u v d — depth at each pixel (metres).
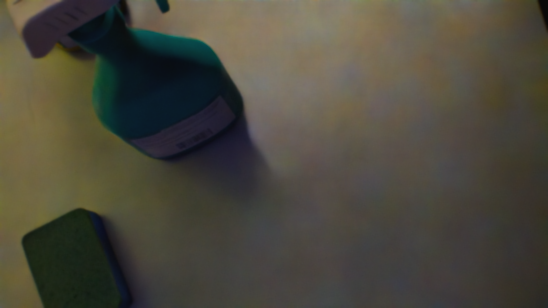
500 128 0.550
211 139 0.580
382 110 0.570
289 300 0.546
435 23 0.581
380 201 0.553
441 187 0.547
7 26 0.652
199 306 0.557
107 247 0.567
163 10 0.396
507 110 0.553
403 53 0.579
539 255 0.523
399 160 0.558
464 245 0.534
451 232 0.538
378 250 0.544
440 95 0.565
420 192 0.549
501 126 0.551
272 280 0.552
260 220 0.566
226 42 0.609
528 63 0.559
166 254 0.572
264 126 0.584
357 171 0.562
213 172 0.582
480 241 0.532
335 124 0.574
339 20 0.596
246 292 0.553
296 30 0.601
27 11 0.340
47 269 0.553
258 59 0.600
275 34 0.603
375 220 0.550
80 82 0.624
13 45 0.646
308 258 0.551
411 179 0.553
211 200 0.577
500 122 0.552
